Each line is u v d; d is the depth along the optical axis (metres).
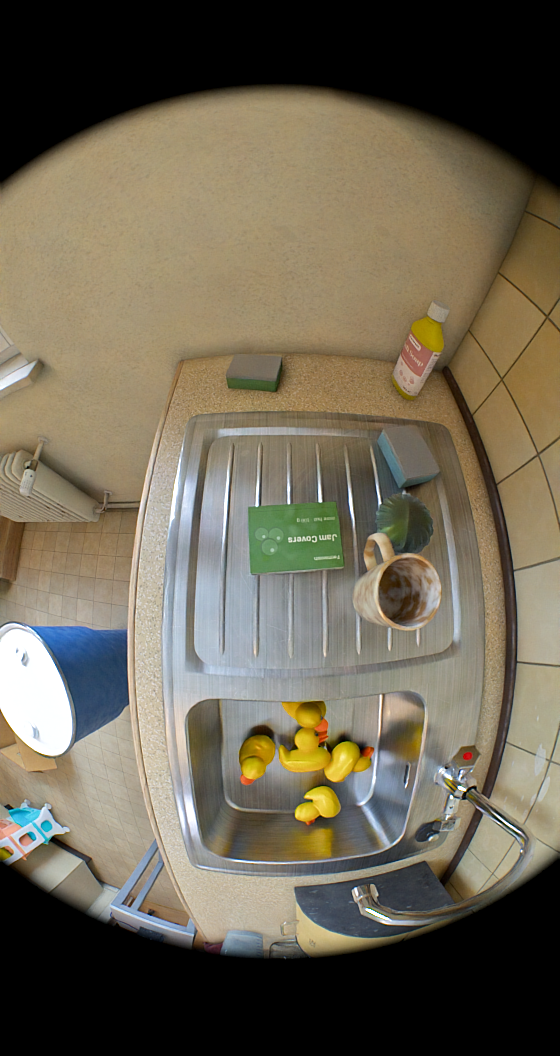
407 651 0.313
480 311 0.295
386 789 0.299
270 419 0.419
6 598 1.118
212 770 0.323
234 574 0.350
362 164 0.103
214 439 0.415
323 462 0.401
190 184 0.136
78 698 0.446
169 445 0.410
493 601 0.324
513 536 0.321
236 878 0.159
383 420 0.419
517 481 0.309
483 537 0.357
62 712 0.397
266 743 0.350
